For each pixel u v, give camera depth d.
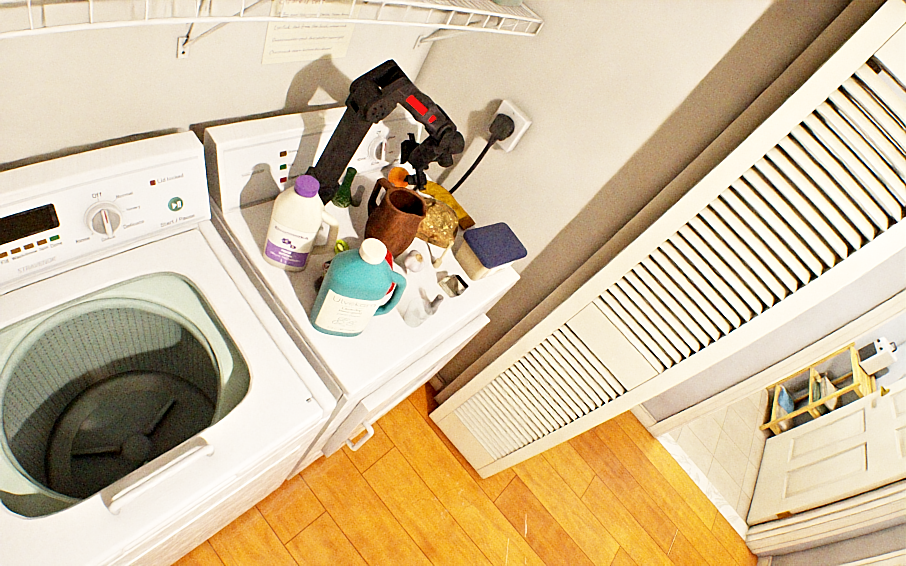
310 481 1.568
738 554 2.250
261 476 0.920
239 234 0.994
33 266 0.706
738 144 0.904
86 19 0.642
